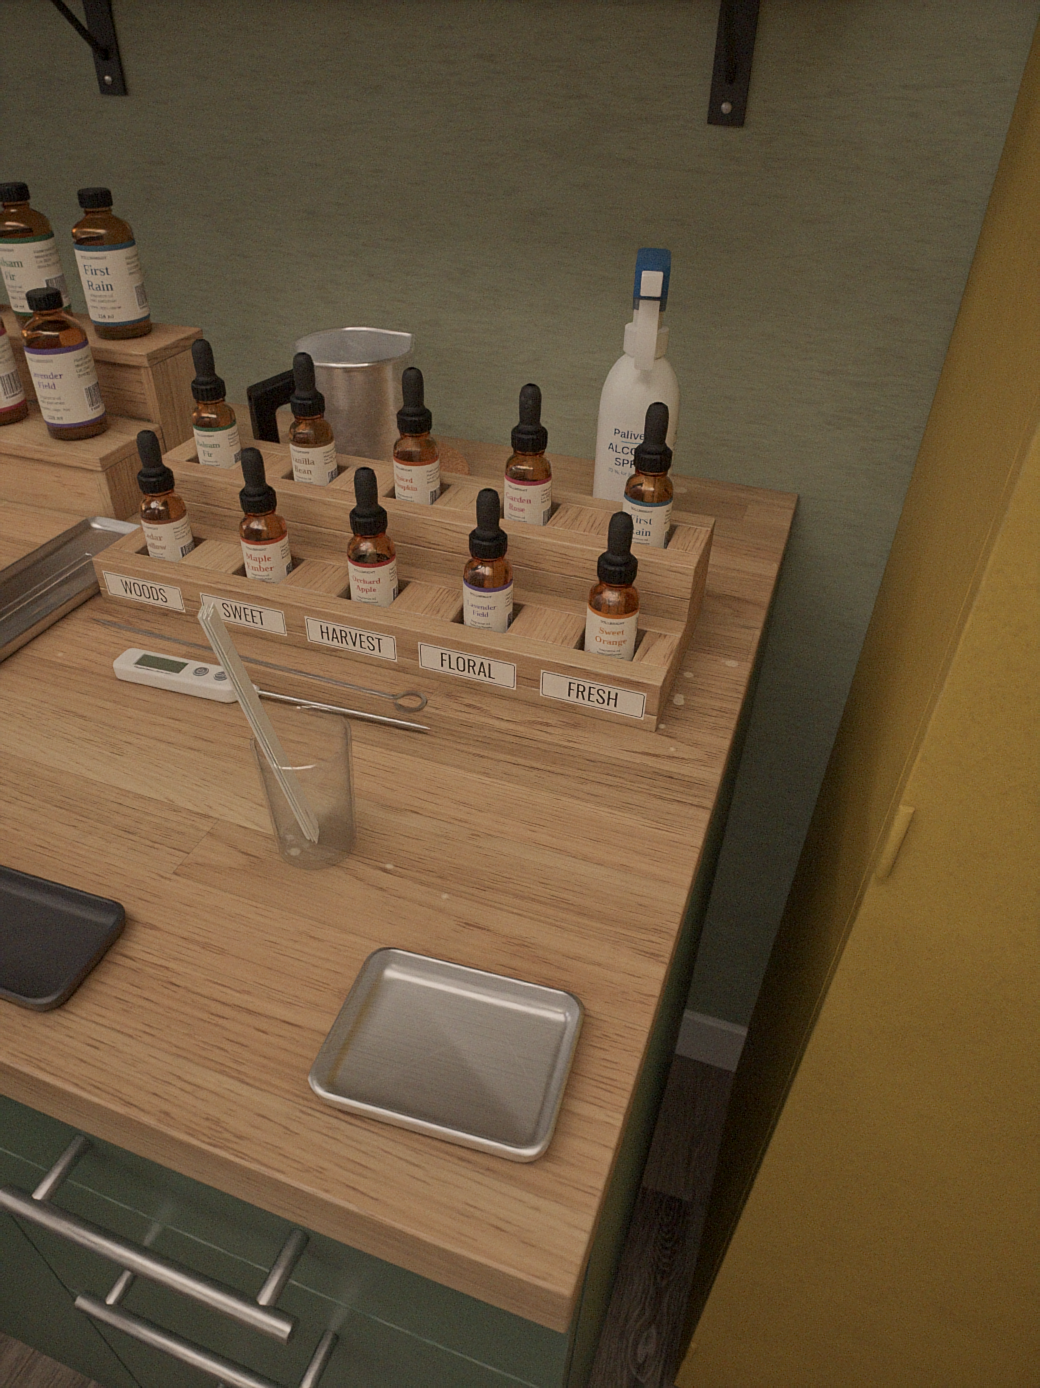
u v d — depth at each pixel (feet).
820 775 3.315
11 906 1.447
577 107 2.368
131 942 1.410
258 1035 1.290
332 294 2.903
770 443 2.699
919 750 1.446
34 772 1.710
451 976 1.346
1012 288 1.536
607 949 1.421
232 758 1.754
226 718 1.849
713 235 2.433
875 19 2.054
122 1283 1.741
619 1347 3.496
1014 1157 1.924
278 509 2.155
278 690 1.926
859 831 1.939
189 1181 1.468
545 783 1.717
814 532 2.807
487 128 2.471
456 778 1.723
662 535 1.958
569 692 1.855
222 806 1.651
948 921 1.619
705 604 2.232
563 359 2.769
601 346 2.707
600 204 2.485
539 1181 1.138
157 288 3.106
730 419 2.700
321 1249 1.436
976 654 1.319
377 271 2.809
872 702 2.274
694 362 2.641
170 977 1.362
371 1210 1.105
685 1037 4.399
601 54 2.281
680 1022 3.901
